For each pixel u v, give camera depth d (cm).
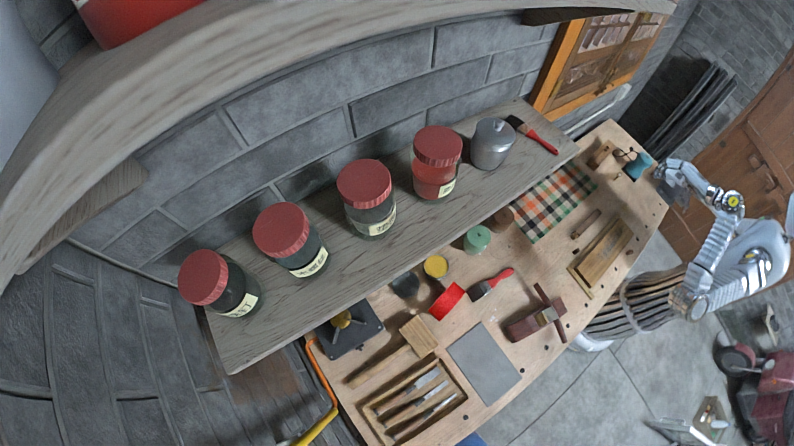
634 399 127.4
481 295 83.5
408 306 83.5
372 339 78.7
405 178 43.9
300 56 7.0
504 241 93.5
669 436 101.6
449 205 41.5
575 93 69.0
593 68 64.5
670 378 129.4
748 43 53.4
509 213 88.1
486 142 38.3
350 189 29.8
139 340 23.9
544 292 79.9
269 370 53.9
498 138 37.9
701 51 88.9
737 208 34.6
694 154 130.2
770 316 83.2
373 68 30.2
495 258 90.6
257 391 43.7
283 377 58.0
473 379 72.6
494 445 124.5
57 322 12.7
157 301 31.5
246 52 5.9
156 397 21.5
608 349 146.3
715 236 39.7
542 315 74.8
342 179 30.5
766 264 33.3
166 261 32.7
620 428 119.4
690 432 77.7
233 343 31.7
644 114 155.4
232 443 28.0
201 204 30.2
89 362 14.7
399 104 38.1
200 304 24.7
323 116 32.2
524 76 51.1
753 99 68.9
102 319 19.5
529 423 129.2
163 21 5.9
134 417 16.3
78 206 10.4
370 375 71.3
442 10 8.1
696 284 41.7
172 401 23.2
